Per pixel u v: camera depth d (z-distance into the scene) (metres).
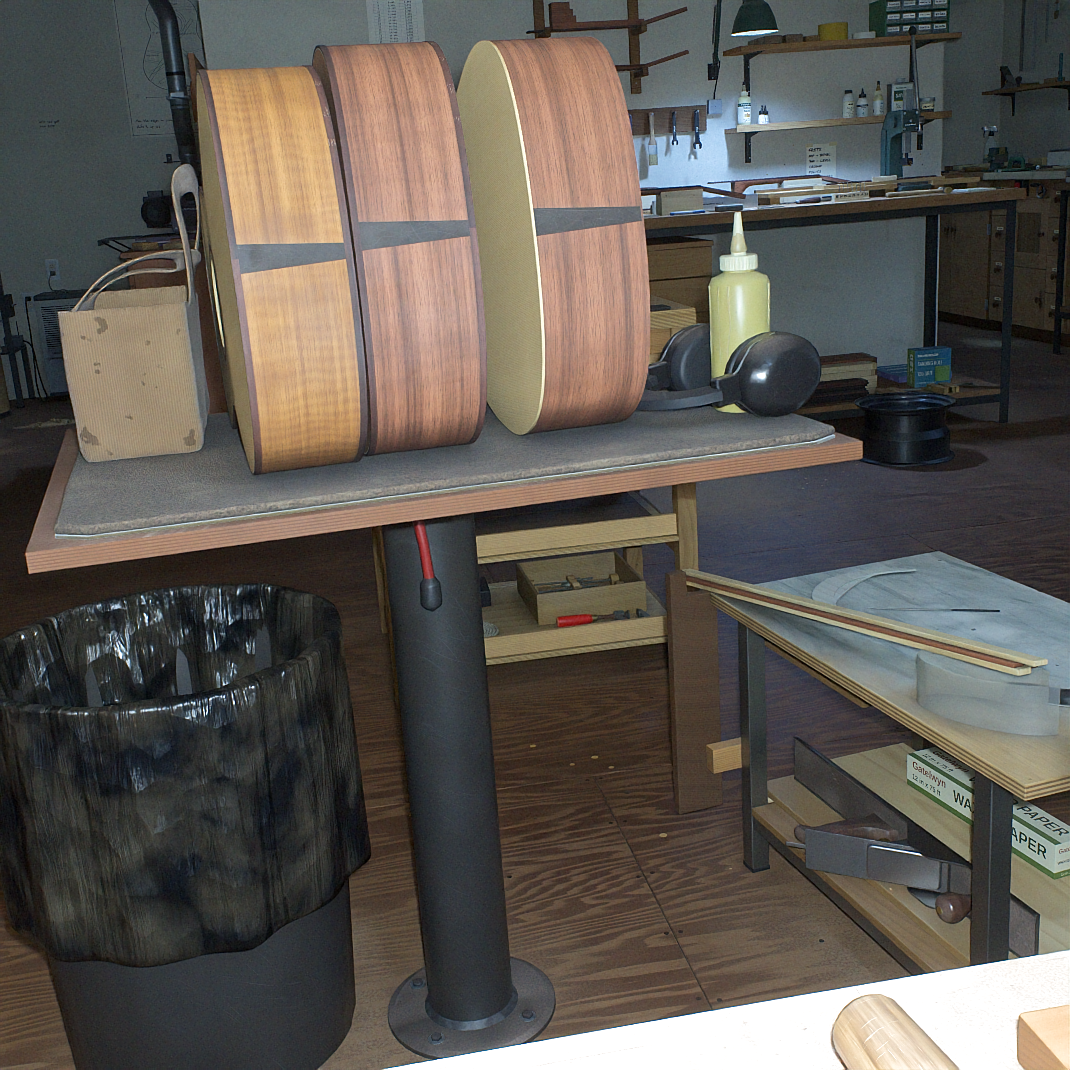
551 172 1.227
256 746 1.452
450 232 1.190
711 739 2.014
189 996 1.521
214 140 1.126
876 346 5.661
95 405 1.367
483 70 1.306
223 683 1.806
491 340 1.425
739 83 5.263
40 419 6.746
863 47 5.301
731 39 5.213
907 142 5.034
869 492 4.225
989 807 1.427
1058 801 2.194
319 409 1.177
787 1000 0.467
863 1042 0.405
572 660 2.960
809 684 2.738
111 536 1.127
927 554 2.059
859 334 5.632
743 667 1.955
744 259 1.380
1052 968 0.475
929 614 1.797
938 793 1.923
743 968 1.801
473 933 1.667
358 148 1.171
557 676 2.873
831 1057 0.436
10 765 1.452
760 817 1.979
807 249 5.492
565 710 2.690
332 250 1.147
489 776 1.640
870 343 5.652
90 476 1.316
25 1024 1.792
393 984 1.818
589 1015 1.724
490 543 2.712
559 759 2.470
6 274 7.322
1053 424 5.025
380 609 3.202
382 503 1.179
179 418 1.389
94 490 1.251
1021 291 7.052
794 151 5.375
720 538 3.829
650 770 2.400
